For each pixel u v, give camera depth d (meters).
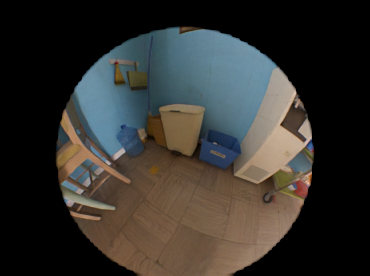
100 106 0.320
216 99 0.490
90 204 0.150
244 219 0.294
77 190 0.231
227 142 0.667
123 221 0.267
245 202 0.380
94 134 0.363
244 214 0.319
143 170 0.580
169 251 0.190
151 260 0.134
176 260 0.152
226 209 0.367
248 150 0.427
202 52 0.240
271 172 0.323
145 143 0.883
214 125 0.667
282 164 0.243
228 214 0.341
